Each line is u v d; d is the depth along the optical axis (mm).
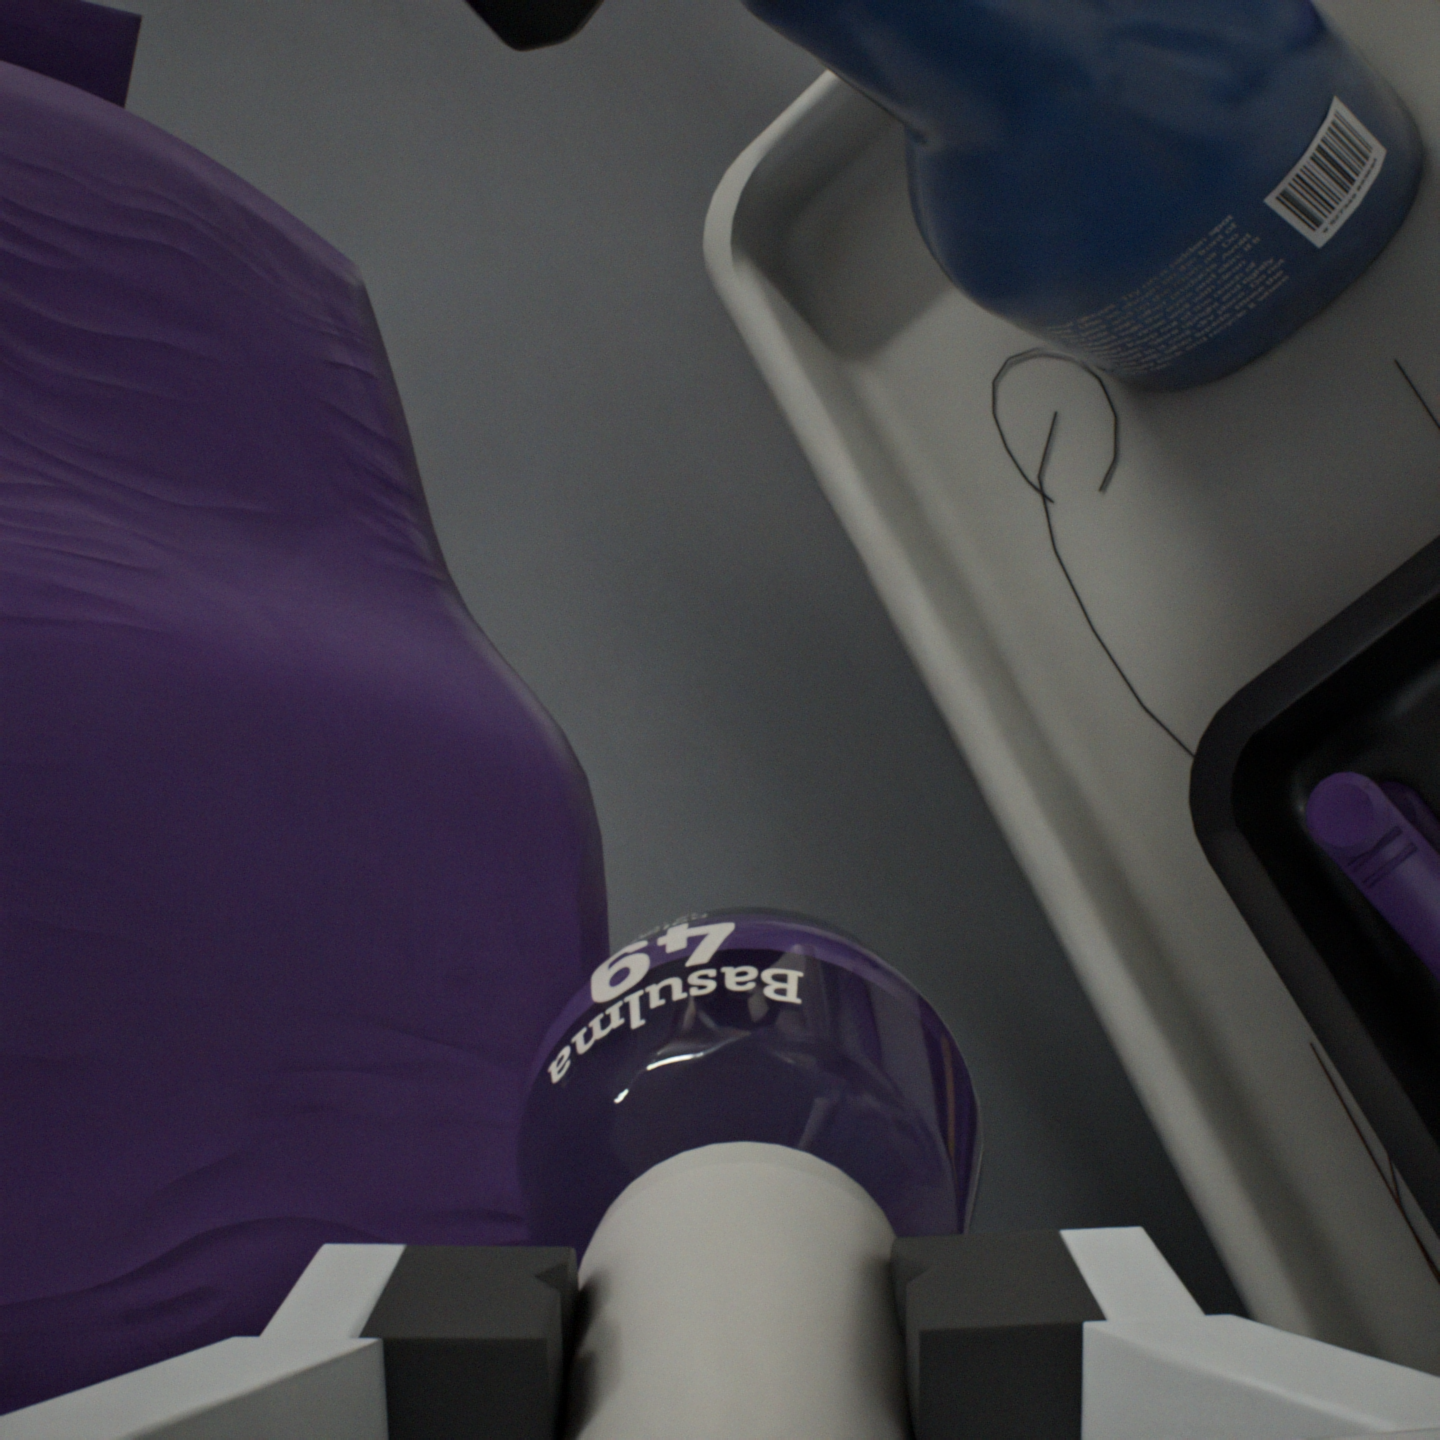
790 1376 85
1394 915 322
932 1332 86
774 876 445
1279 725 341
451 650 264
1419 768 342
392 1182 215
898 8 248
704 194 634
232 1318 189
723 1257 95
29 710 195
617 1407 85
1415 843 318
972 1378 86
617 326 532
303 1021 220
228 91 441
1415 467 351
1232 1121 351
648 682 447
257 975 216
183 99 425
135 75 415
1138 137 292
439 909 236
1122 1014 354
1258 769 347
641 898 401
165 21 436
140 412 241
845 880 469
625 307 543
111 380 238
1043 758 386
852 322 439
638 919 396
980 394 415
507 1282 93
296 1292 92
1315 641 333
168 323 250
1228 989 368
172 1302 184
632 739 430
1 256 229
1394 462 353
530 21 229
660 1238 99
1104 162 294
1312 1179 353
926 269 427
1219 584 375
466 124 527
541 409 476
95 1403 75
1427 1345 336
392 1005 230
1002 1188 450
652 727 438
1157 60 284
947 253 324
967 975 491
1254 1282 333
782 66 777
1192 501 380
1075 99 284
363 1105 220
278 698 220
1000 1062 481
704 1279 93
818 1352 88
